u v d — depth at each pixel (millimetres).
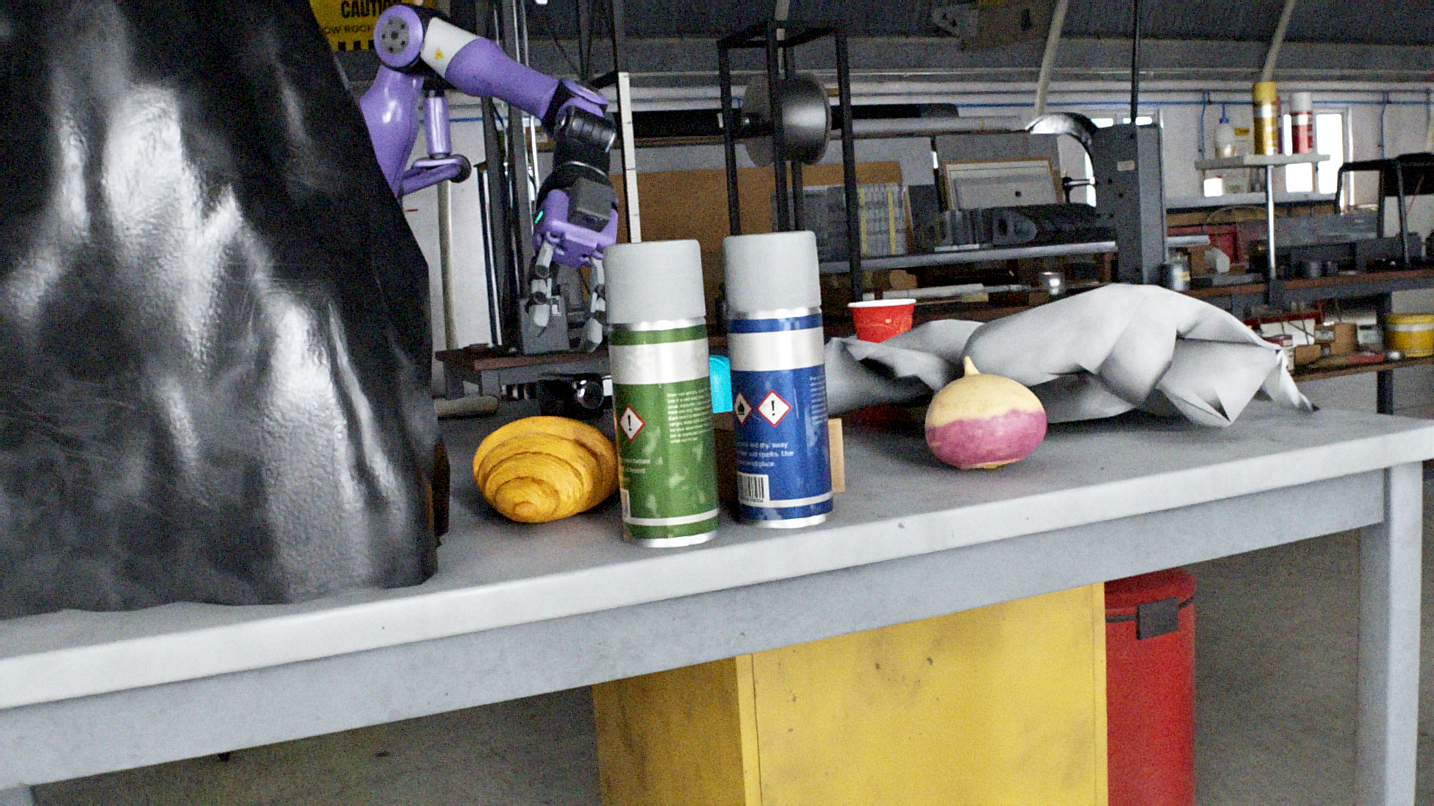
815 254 895
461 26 8804
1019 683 1440
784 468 892
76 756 744
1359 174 12782
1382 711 1139
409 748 2659
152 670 729
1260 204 8037
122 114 751
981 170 9029
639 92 9954
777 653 1325
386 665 807
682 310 852
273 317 778
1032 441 1019
